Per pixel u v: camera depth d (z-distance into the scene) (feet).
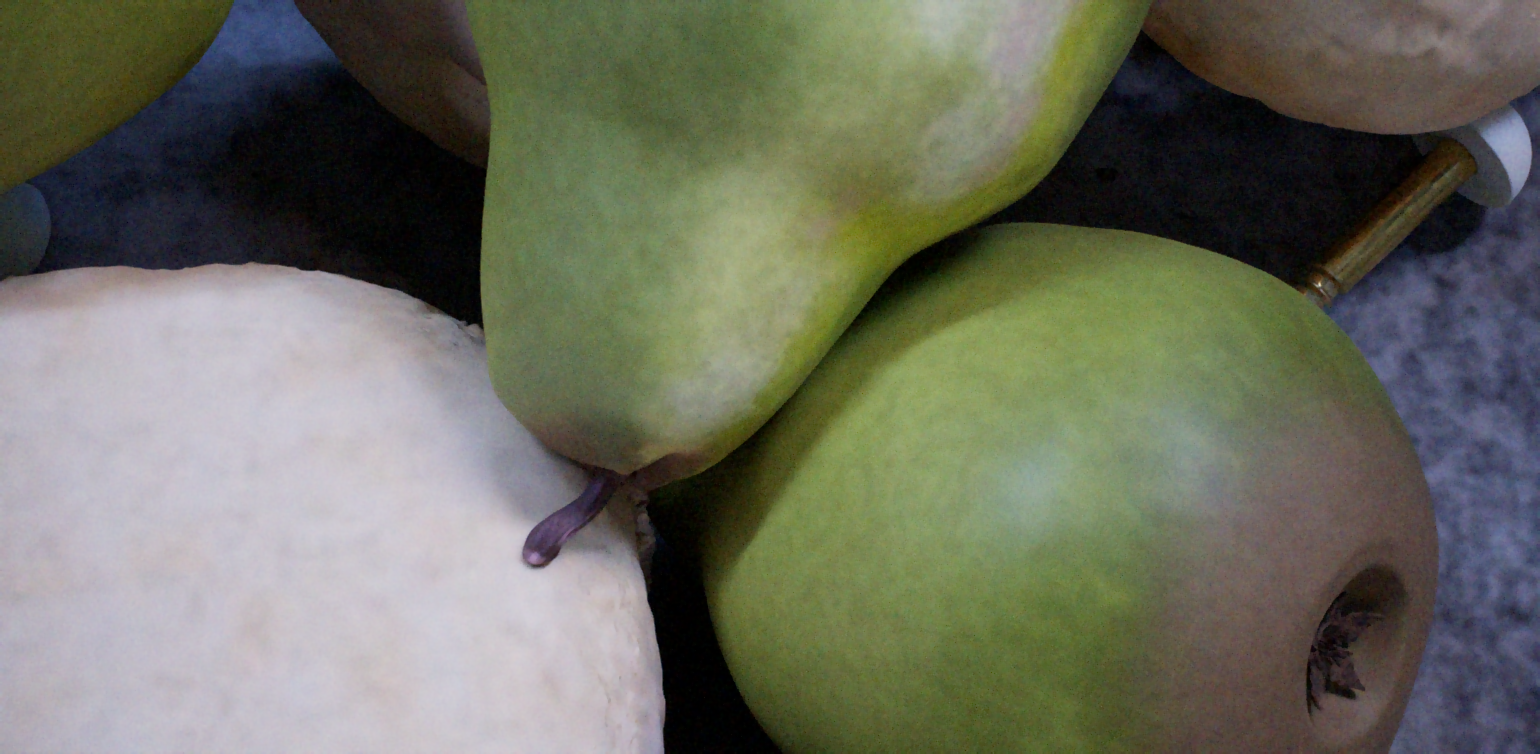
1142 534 0.990
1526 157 1.290
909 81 0.974
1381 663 1.059
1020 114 1.006
